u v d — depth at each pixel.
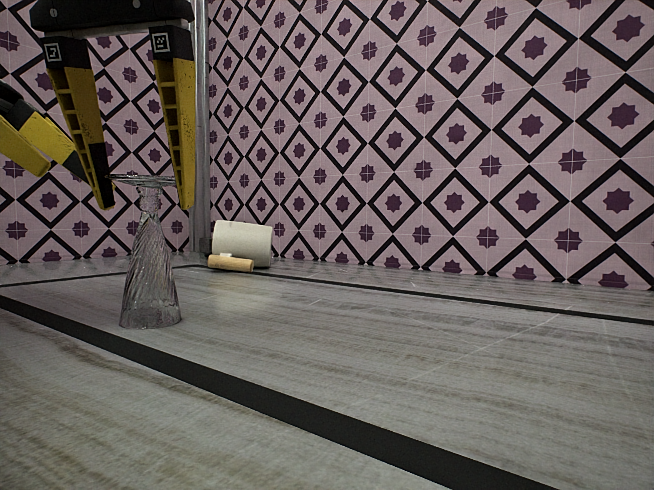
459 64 0.716
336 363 0.283
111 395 0.230
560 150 0.634
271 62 0.968
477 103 0.701
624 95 0.584
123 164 0.971
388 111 0.799
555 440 0.188
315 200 0.913
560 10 0.624
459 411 0.215
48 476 0.159
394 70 0.787
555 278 0.647
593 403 0.226
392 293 0.539
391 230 0.808
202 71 1.091
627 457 0.175
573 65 0.618
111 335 0.342
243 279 0.644
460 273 0.733
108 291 0.535
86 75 0.352
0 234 0.792
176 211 1.087
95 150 0.361
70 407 0.216
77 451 0.176
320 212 0.907
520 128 0.665
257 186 1.015
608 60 0.593
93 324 0.376
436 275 0.706
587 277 0.622
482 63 0.693
